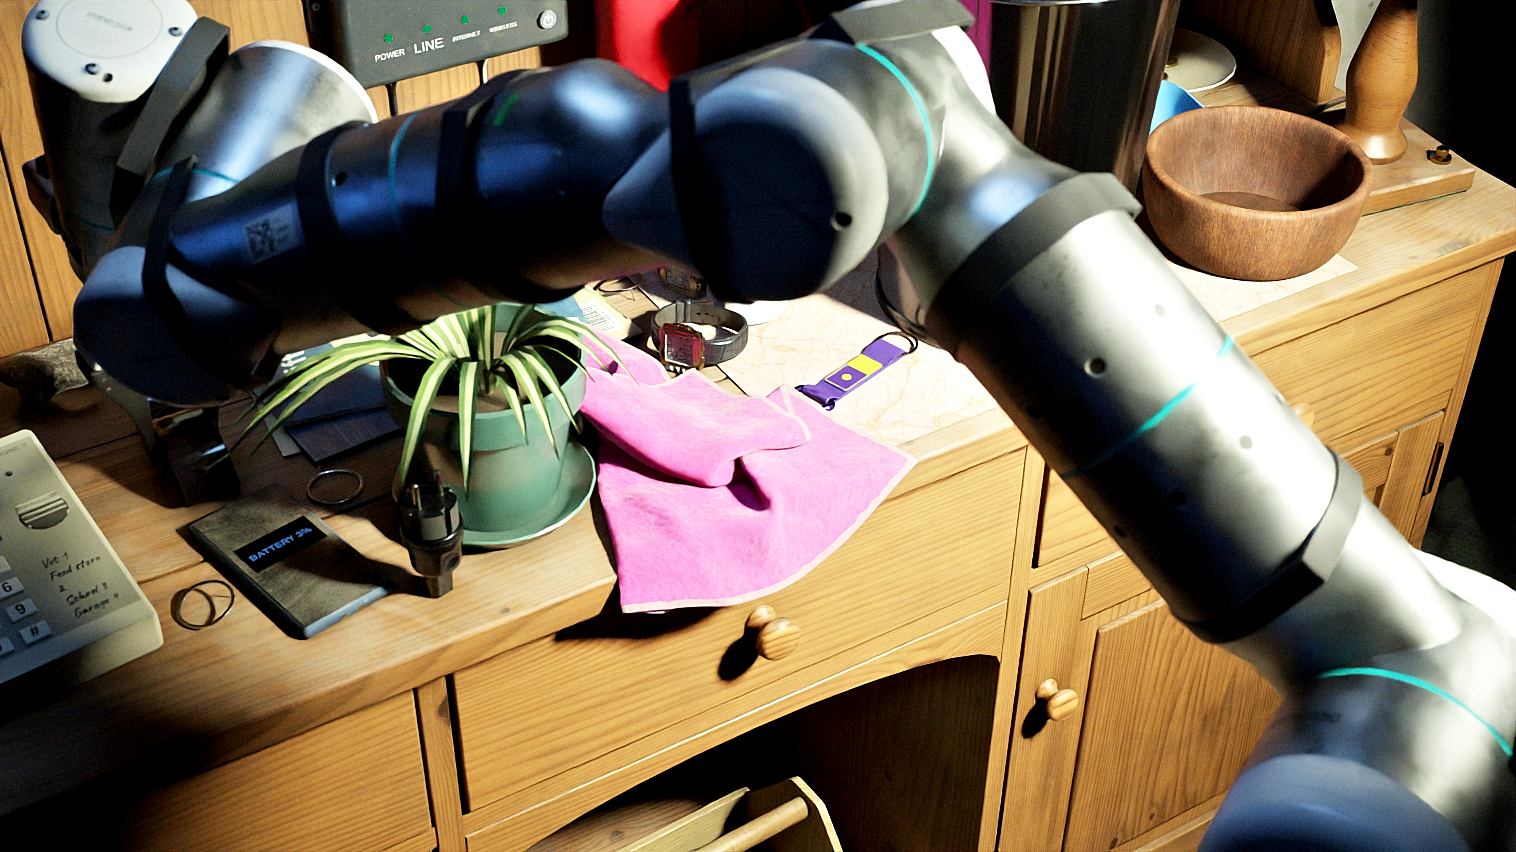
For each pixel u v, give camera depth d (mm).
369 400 1442
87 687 1224
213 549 1318
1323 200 1671
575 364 1330
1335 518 873
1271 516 868
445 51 1529
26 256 1472
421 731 1336
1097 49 1341
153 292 994
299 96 1096
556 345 1258
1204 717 1924
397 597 1293
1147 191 1623
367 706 1253
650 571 1318
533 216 892
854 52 863
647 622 1392
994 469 1514
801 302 1576
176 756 1187
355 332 1005
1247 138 1699
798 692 1541
